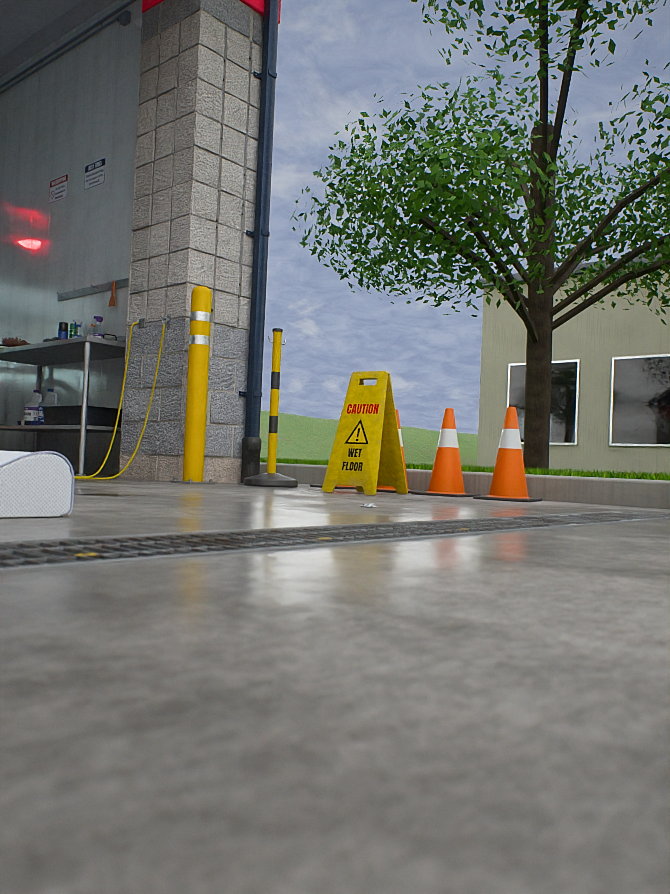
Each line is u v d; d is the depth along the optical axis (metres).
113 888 0.243
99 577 0.870
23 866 0.254
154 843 0.272
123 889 0.243
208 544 1.258
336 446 3.715
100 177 5.762
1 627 0.601
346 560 1.120
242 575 0.930
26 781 0.320
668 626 0.713
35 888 0.241
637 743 0.395
